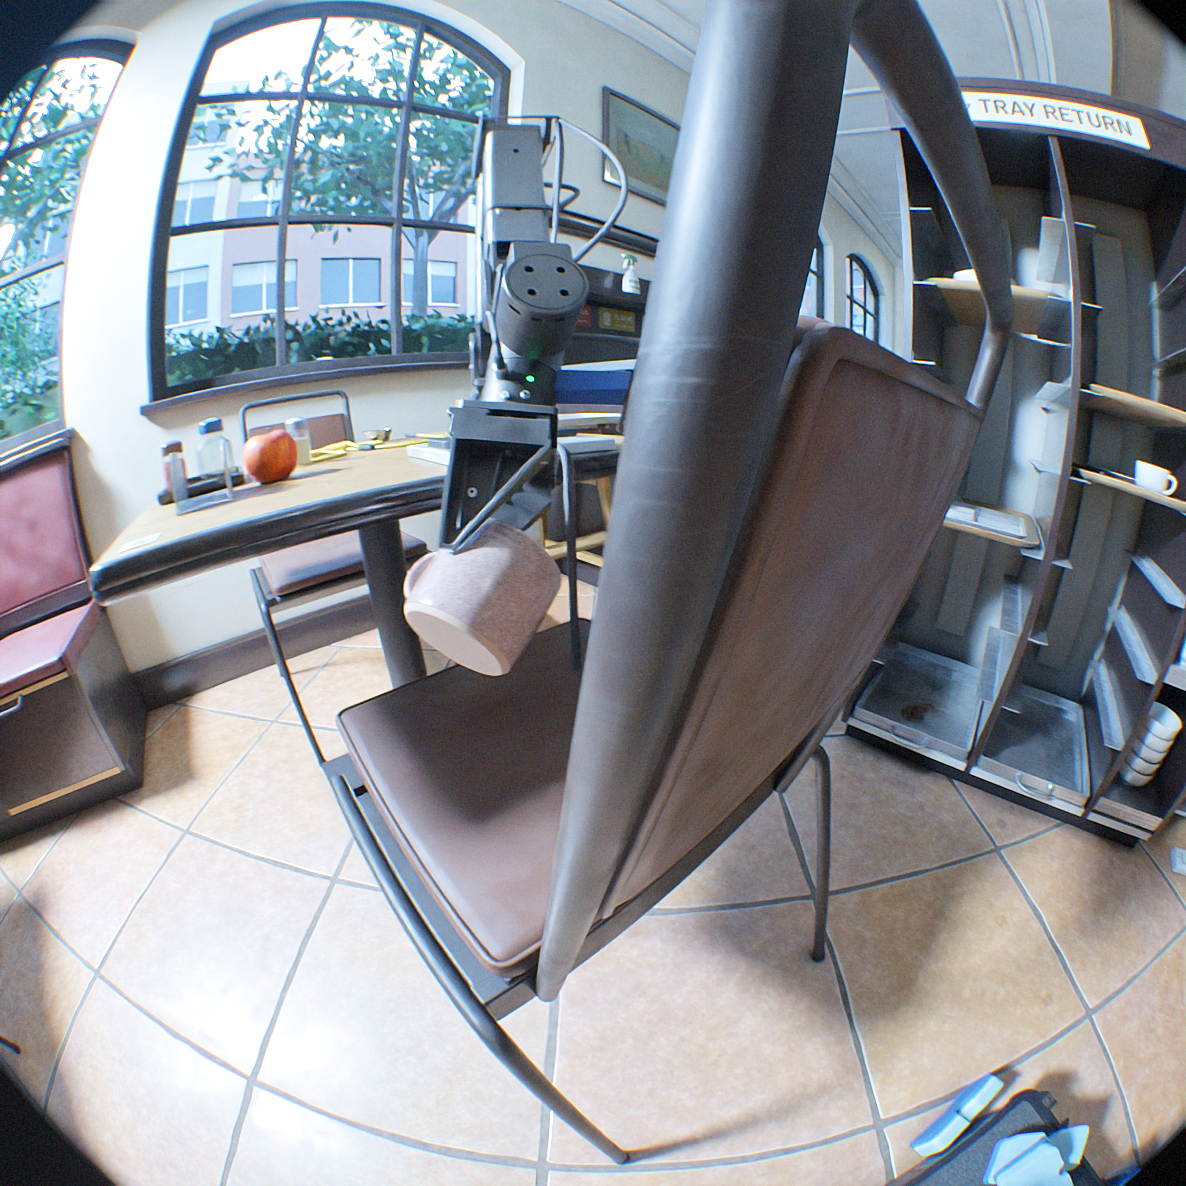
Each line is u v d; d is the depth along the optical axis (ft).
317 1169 0.592
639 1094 1.283
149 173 1.768
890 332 17.712
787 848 2.630
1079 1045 0.767
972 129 0.184
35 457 1.920
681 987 1.824
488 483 1.012
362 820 1.292
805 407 0.199
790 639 0.347
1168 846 1.580
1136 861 1.653
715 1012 1.675
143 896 1.633
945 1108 0.859
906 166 1.870
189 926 1.609
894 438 0.309
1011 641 2.634
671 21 4.368
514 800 1.237
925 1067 1.123
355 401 4.545
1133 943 1.120
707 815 0.536
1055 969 1.303
